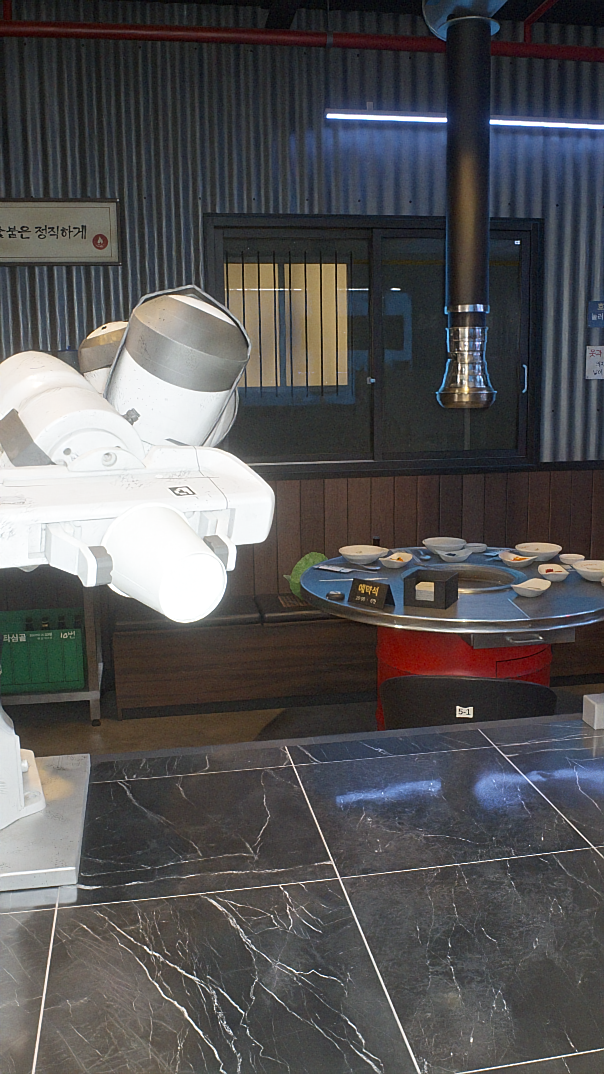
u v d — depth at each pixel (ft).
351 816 3.171
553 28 12.909
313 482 13.368
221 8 12.146
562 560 10.698
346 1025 2.133
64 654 11.850
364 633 12.486
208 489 1.957
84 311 12.497
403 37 11.935
